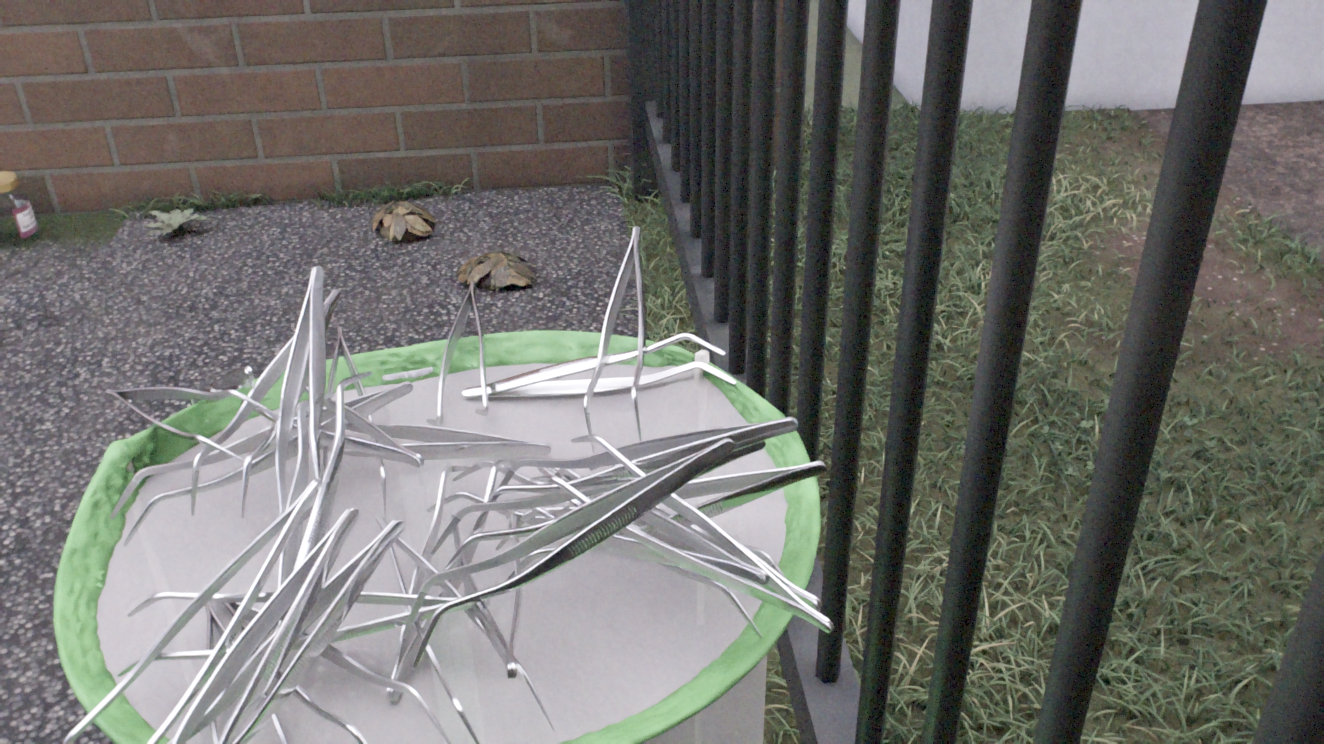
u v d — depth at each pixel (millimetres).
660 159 1691
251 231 1911
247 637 469
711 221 1352
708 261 1379
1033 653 1120
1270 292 1706
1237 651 1123
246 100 1902
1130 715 1063
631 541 502
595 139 1999
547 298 1713
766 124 964
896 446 626
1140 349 352
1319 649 275
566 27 1894
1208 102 309
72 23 1811
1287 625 1140
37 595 1207
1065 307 1675
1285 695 287
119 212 1947
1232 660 1114
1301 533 1263
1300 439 1406
